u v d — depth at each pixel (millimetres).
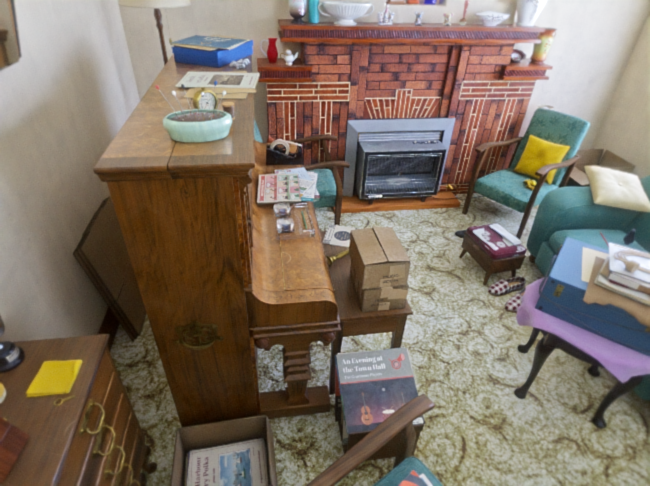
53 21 1841
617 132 3638
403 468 1420
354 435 1588
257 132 2883
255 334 1509
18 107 1533
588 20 3247
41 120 1689
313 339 1612
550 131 3233
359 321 1756
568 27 3256
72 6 2045
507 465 1777
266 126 3370
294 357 1669
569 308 1748
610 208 2567
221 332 1480
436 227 3297
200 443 1746
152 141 1181
